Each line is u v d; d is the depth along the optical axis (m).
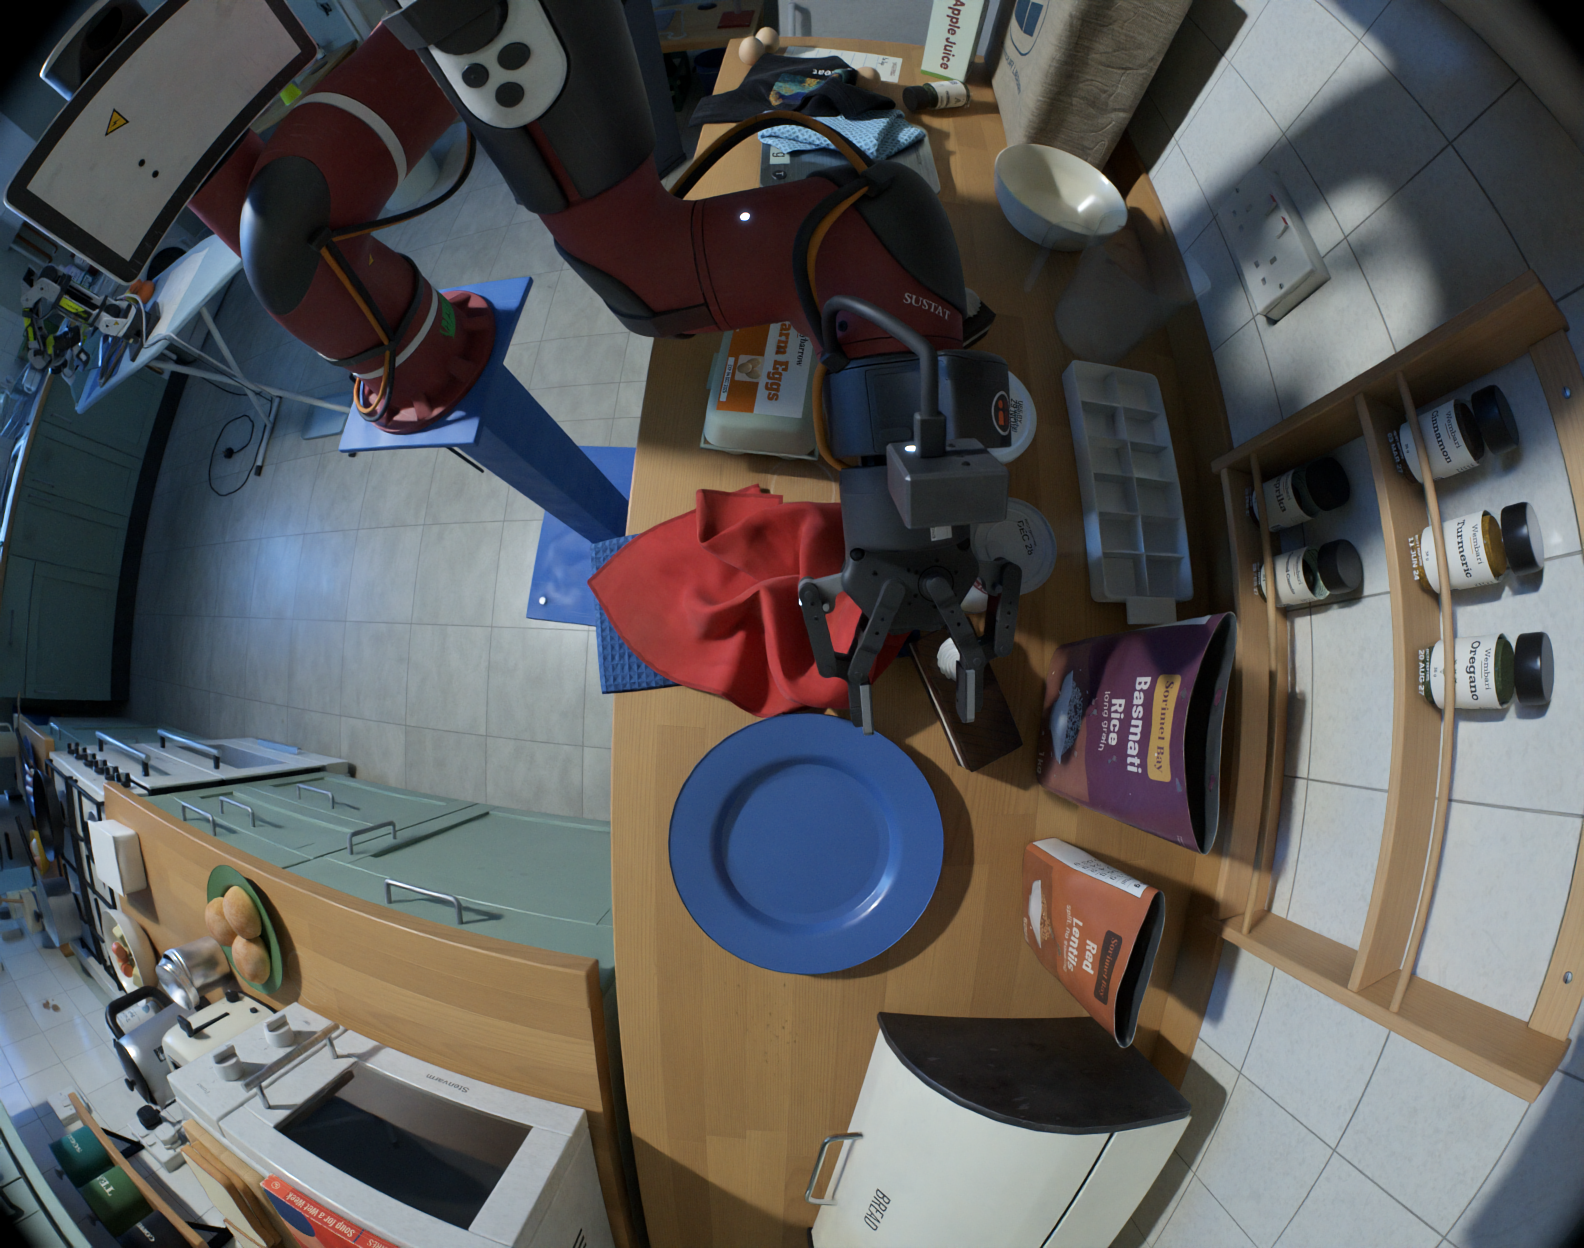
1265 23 0.169
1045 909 0.412
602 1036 0.487
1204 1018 0.402
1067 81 0.372
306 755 1.280
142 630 1.402
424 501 1.434
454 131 1.588
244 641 1.401
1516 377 0.114
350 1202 0.199
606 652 0.488
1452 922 0.162
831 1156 0.450
